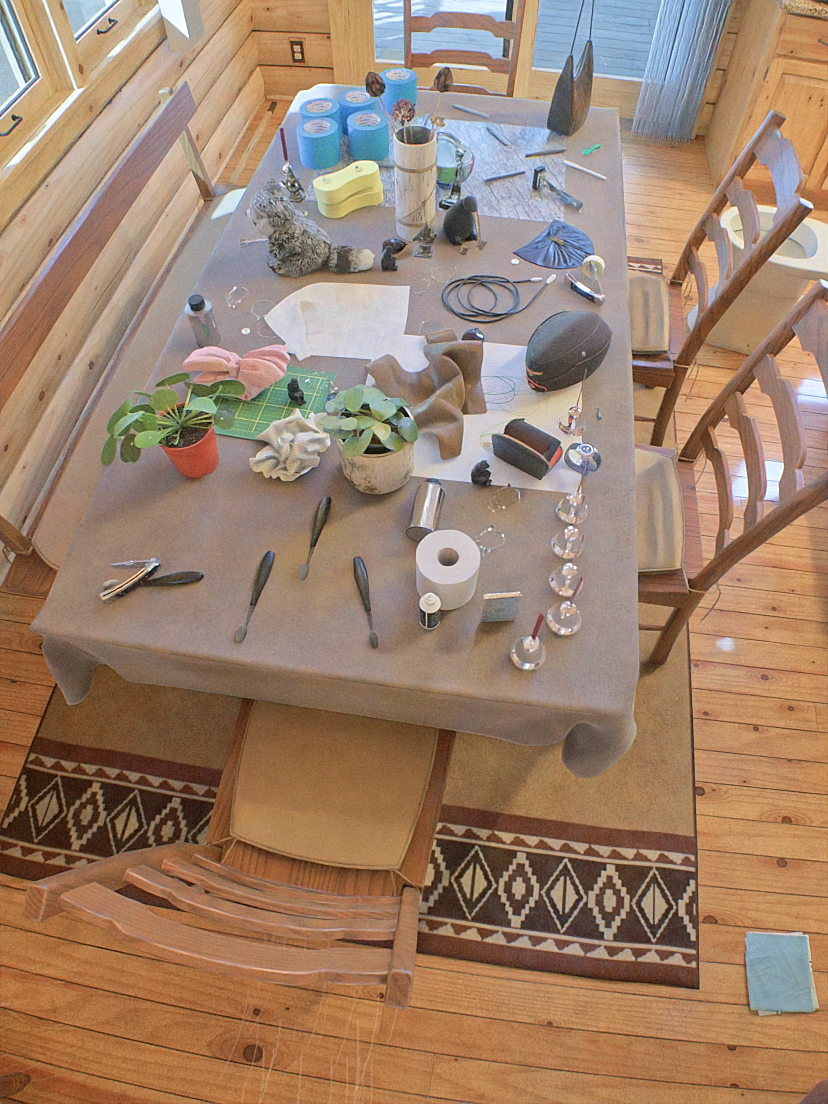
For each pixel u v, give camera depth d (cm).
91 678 140.7
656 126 352.2
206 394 139.7
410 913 93.3
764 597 213.3
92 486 171.3
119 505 137.1
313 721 139.3
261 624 124.1
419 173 166.0
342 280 174.0
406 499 138.8
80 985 155.2
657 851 173.4
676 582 161.3
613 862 172.0
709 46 310.7
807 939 162.1
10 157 187.5
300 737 137.5
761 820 178.0
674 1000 155.8
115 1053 148.0
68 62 201.9
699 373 264.0
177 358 158.6
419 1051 150.3
